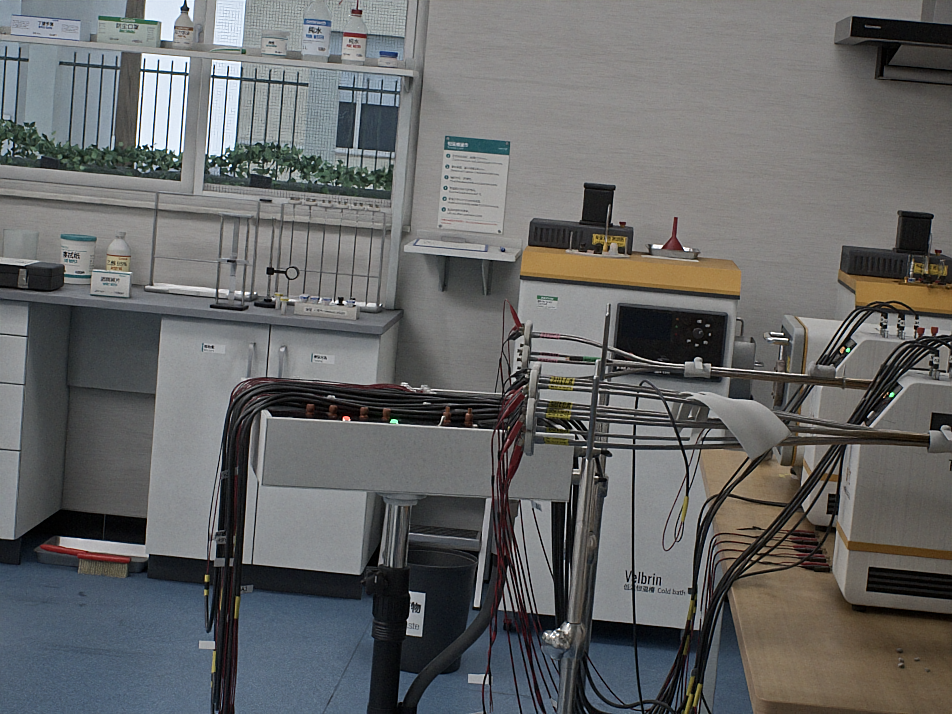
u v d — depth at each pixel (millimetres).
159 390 6464
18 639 5759
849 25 6333
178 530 6507
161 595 6396
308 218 6917
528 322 3771
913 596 3359
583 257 6190
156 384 6986
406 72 6635
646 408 6172
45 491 6865
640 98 6835
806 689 2871
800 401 4095
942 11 6451
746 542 3868
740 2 6782
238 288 6987
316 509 6471
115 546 6886
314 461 3399
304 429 3390
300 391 3604
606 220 6418
